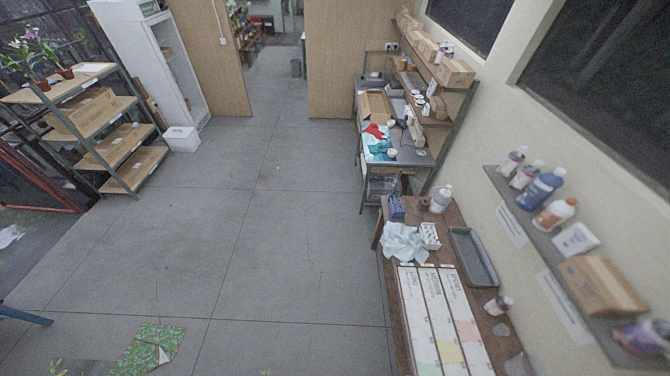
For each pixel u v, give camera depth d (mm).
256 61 6492
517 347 1212
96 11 2682
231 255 2435
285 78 5668
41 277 2271
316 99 4062
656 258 747
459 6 2078
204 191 3066
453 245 1599
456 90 1673
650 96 817
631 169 862
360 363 1808
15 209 2854
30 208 2788
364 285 2222
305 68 5713
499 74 1473
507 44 1413
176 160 3506
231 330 1961
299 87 5310
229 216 2784
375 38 3345
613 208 864
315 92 3970
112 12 2683
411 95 2214
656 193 795
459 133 1908
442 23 2393
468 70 1554
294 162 3478
